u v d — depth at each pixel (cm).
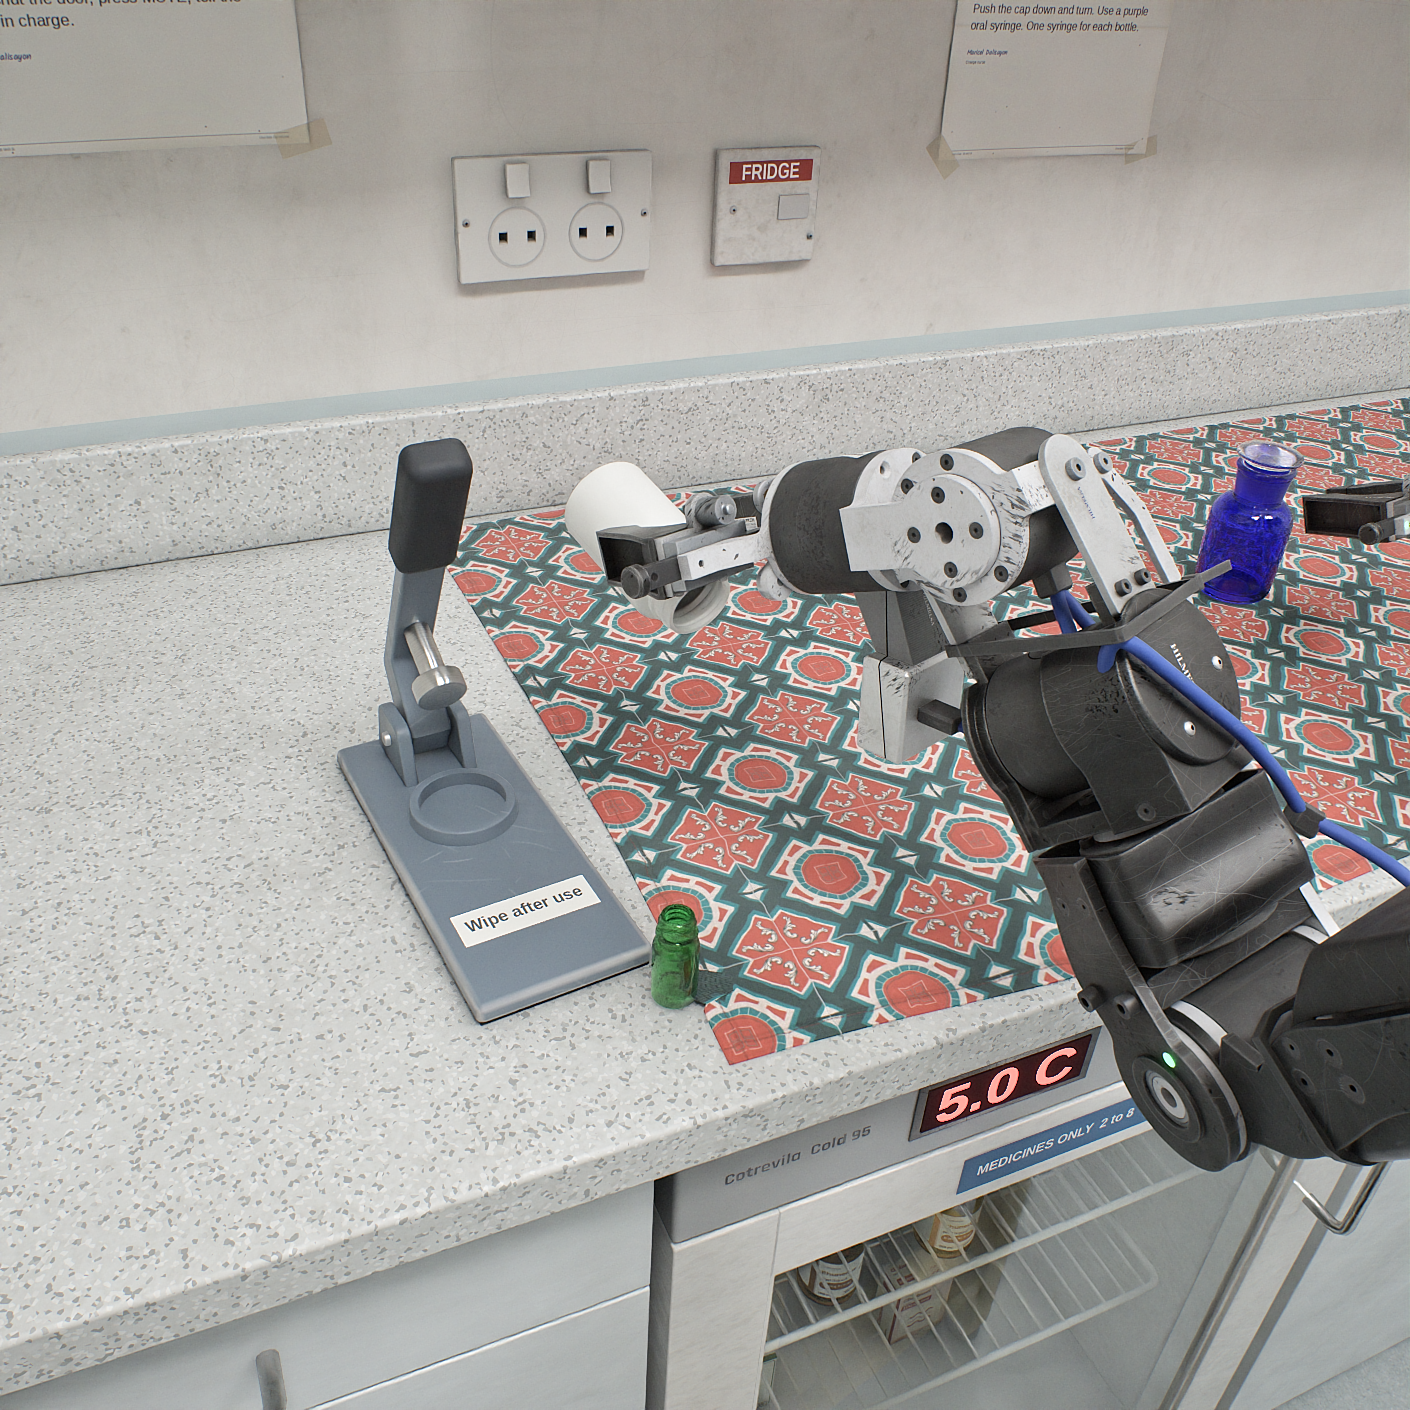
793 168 97.2
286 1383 57.1
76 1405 52.2
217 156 82.2
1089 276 115.2
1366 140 119.6
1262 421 125.5
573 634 86.2
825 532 50.0
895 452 49.6
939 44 97.8
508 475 99.6
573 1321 63.9
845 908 65.2
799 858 68.3
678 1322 68.5
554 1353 64.8
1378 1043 34.9
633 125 91.9
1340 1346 121.7
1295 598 95.2
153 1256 47.8
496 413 96.4
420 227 89.7
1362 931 35.8
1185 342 120.2
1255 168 116.1
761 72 93.5
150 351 86.9
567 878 64.5
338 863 66.5
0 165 77.6
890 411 110.8
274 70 80.8
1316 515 86.3
